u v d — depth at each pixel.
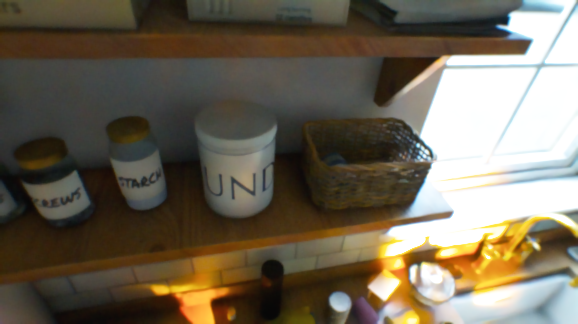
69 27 0.325
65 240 0.507
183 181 0.641
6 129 0.570
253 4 0.386
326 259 1.041
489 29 0.458
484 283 1.154
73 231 0.522
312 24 0.409
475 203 1.181
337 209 0.609
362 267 1.107
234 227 0.556
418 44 0.412
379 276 1.069
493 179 1.266
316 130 0.673
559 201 1.228
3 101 0.542
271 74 0.627
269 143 0.514
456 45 0.427
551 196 1.249
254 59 0.601
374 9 0.492
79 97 0.566
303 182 0.667
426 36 0.415
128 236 0.523
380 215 0.606
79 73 0.543
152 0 0.461
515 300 1.248
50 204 0.486
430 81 0.727
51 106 0.564
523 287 1.198
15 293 0.740
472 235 1.182
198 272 0.926
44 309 0.847
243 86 0.628
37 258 0.478
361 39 0.390
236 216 0.566
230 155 0.486
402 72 0.586
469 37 0.429
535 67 1.000
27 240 0.502
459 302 1.128
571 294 1.233
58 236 0.512
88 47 0.325
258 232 0.551
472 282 1.149
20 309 0.753
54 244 0.500
